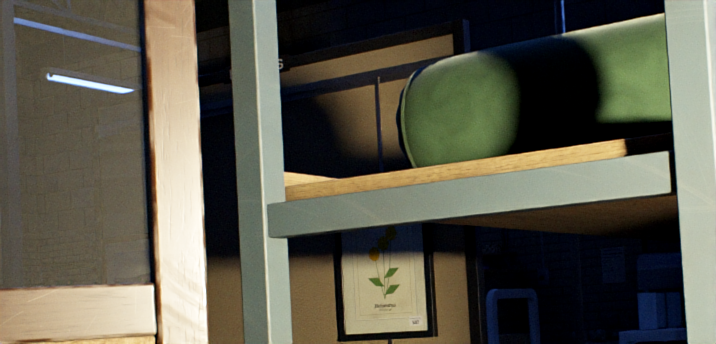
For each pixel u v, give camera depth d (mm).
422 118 1291
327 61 3611
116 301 815
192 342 838
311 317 3627
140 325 822
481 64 1270
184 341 835
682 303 8861
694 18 971
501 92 1237
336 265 3537
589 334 9110
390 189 1140
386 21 10386
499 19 9765
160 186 835
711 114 962
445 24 3378
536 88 1214
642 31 1172
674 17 980
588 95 1182
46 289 793
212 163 3863
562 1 6755
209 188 3868
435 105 1282
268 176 1231
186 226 842
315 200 1189
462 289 3334
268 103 1241
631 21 1204
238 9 1244
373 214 1150
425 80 1306
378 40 3506
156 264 831
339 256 3531
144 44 842
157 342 830
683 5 976
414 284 3393
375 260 3469
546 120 1211
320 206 1186
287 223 1209
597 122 1185
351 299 3514
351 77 3538
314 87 3614
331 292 3587
